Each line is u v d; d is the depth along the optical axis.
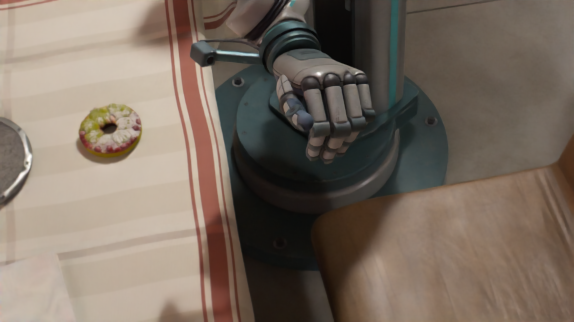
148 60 1.466
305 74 1.062
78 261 1.240
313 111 1.043
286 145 2.134
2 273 1.211
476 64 2.478
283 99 1.062
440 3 2.617
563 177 1.688
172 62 1.460
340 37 2.072
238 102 2.334
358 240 1.602
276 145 2.134
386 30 2.012
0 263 1.235
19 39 1.492
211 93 1.431
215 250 1.250
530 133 2.337
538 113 2.376
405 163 2.221
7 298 1.188
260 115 2.187
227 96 2.345
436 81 2.441
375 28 1.994
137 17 1.522
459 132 2.339
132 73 1.449
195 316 1.190
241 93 2.352
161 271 1.233
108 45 1.485
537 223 1.641
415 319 1.511
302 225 2.112
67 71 1.450
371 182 2.131
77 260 1.241
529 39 2.534
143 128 1.383
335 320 1.539
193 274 1.229
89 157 1.348
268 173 2.095
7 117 1.392
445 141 2.262
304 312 2.027
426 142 2.260
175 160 1.344
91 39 1.493
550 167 1.709
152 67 1.457
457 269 1.577
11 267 1.217
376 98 2.130
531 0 2.626
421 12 2.595
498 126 2.350
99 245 1.256
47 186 1.315
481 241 1.615
